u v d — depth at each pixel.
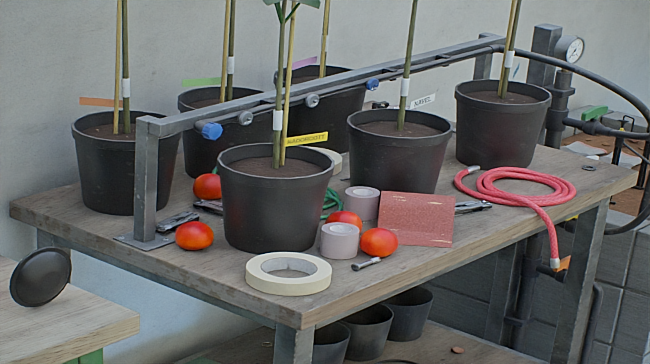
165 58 2.537
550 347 3.156
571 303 2.793
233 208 2.177
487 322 3.112
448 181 2.566
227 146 2.442
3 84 2.279
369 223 2.351
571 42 2.748
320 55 2.868
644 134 2.725
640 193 3.225
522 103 2.613
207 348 2.956
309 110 2.607
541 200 2.476
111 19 2.403
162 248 2.203
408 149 2.348
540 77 2.821
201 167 2.478
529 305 3.046
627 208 3.128
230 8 2.393
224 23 2.402
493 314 3.094
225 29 2.404
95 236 2.242
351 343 2.826
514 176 2.590
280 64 2.121
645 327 2.986
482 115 2.576
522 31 3.421
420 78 3.168
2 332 1.673
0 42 2.242
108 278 2.644
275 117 2.158
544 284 3.109
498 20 3.321
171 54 2.545
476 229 2.352
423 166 2.378
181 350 2.892
